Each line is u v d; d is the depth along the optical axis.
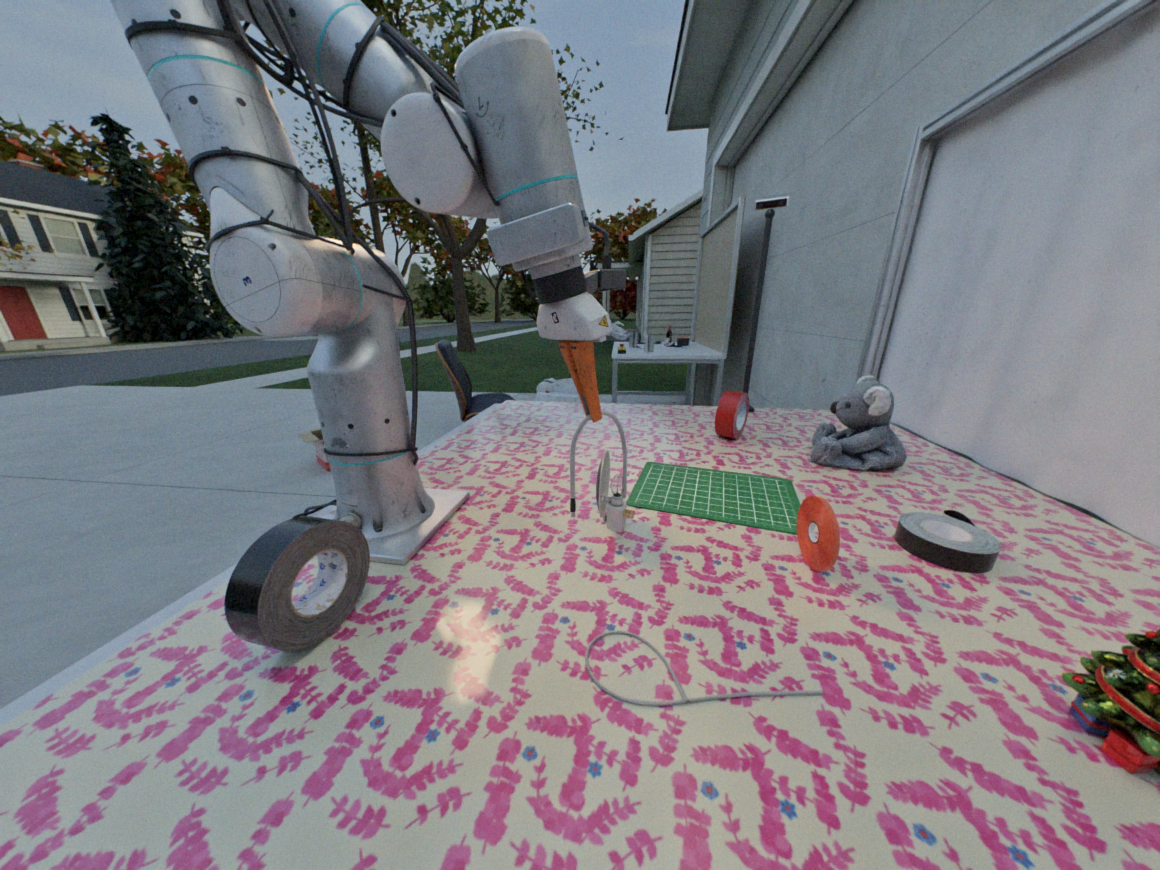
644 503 0.683
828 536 0.470
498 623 0.428
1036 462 0.725
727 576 0.498
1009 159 0.809
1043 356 0.718
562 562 0.530
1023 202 0.774
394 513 0.581
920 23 1.250
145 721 0.329
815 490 0.729
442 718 0.328
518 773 0.288
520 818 0.263
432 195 0.389
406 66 0.430
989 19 1.009
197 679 0.367
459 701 0.342
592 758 0.297
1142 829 0.253
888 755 0.296
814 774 0.285
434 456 0.931
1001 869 0.236
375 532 0.567
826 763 0.292
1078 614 0.429
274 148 0.410
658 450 0.949
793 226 2.182
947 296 0.967
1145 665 0.280
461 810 0.267
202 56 0.368
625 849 0.247
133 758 0.302
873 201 1.468
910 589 0.470
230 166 0.387
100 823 0.263
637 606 0.449
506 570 0.515
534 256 0.402
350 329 0.515
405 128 0.364
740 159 3.327
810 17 1.739
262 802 0.273
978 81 1.031
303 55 0.398
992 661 0.373
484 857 0.244
